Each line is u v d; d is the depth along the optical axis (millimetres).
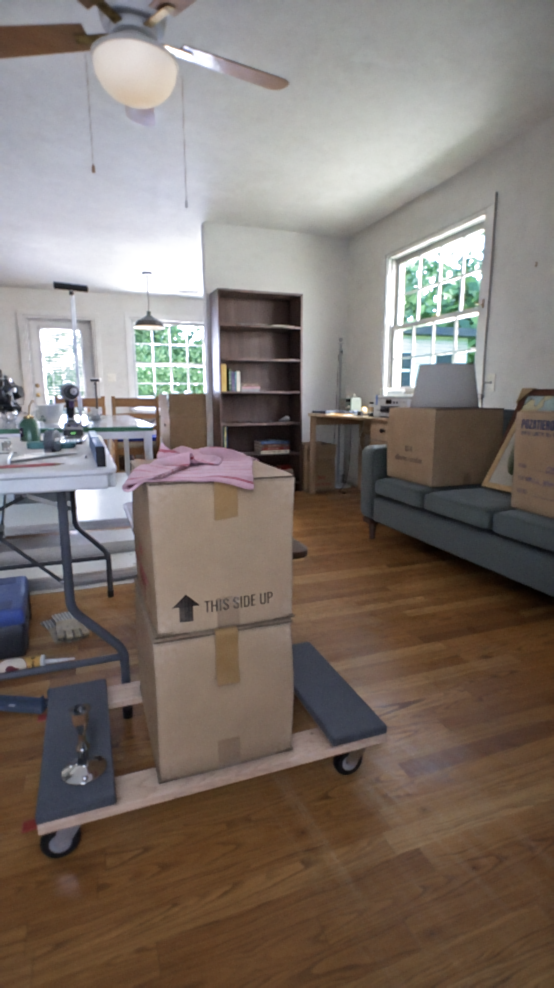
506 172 3237
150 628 1092
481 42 2309
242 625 1106
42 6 2095
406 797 1200
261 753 1161
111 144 3218
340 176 3685
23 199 4113
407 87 2635
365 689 1640
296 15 2140
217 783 1102
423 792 1216
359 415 3977
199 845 1074
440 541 2630
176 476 1038
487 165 3379
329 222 4651
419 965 850
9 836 1100
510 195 3219
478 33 2252
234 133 3083
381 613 2212
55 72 2513
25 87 2635
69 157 3393
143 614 1166
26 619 1905
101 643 1950
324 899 960
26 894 973
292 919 924
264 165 3507
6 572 2542
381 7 2099
